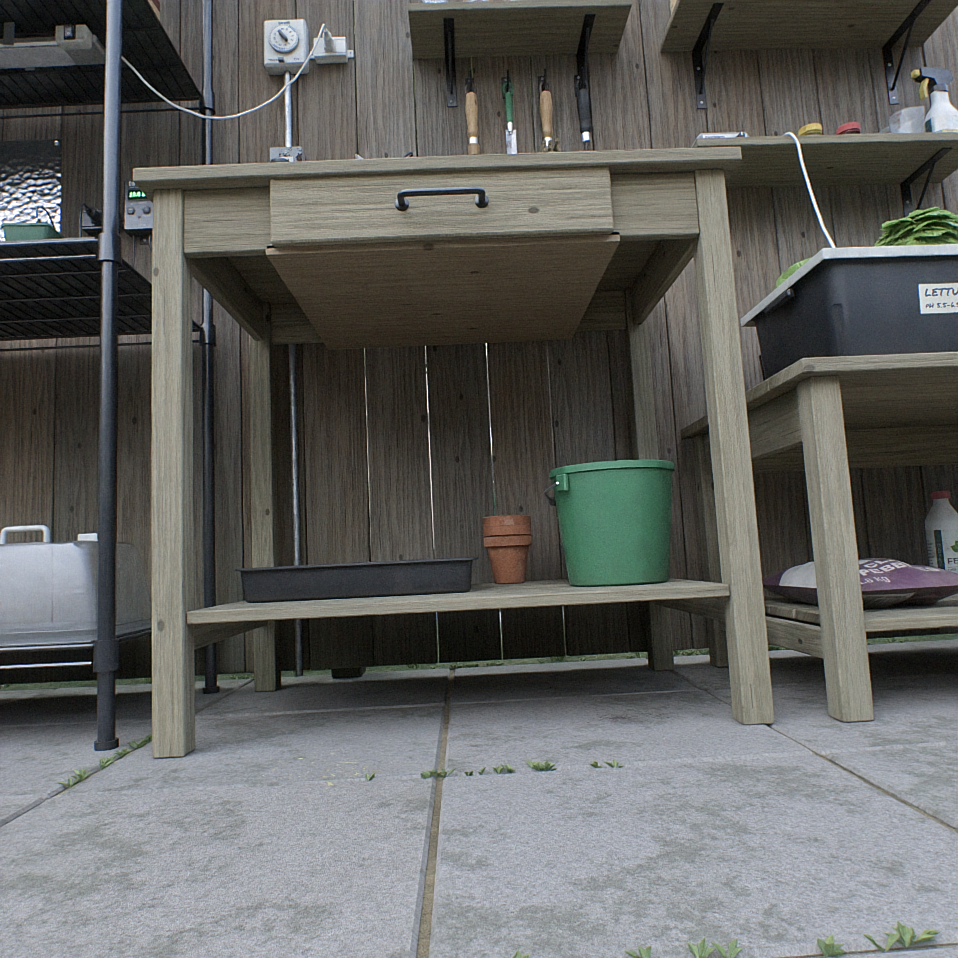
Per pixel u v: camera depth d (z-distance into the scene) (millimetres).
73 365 1648
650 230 1114
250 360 1582
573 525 1200
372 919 524
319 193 1089
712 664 1557
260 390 1575
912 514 1651
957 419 1549
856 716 1014
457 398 1659
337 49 1716
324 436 1642
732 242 1715
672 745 947
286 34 1698
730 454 1073
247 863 634
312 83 1738
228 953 486
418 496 1632
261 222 1102
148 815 771
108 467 1115
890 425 1588
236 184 1100
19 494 1613
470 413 1655
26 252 1196
